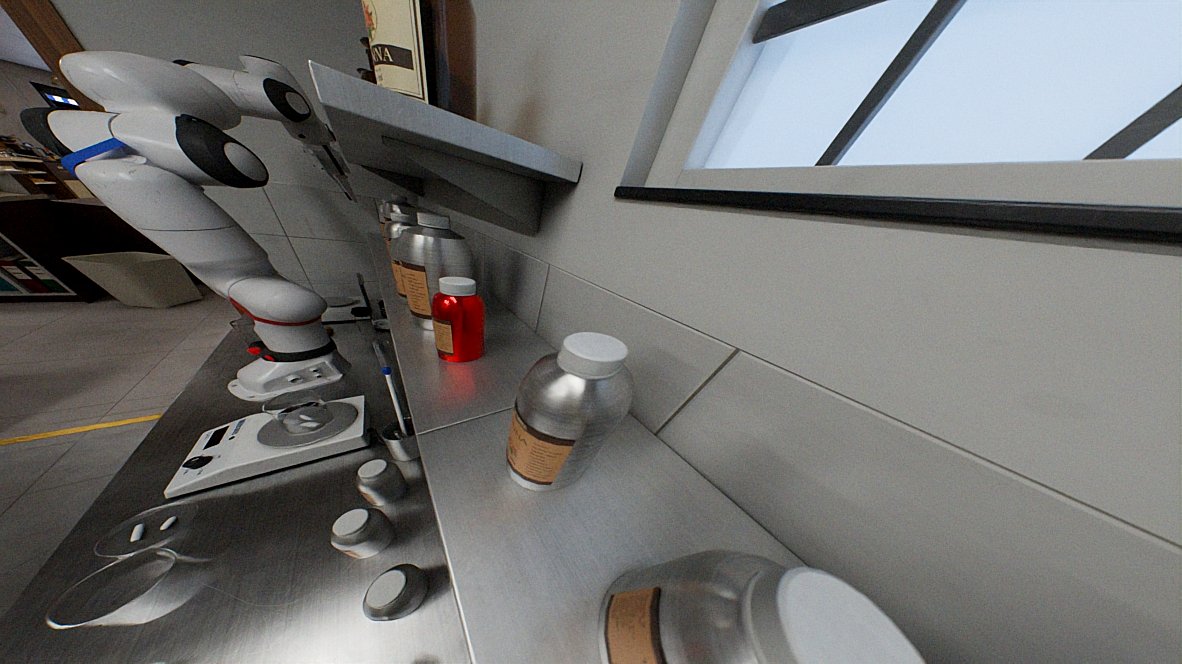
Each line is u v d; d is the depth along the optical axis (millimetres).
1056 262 94
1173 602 92
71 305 1842
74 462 999
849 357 144
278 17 687
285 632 314
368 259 1170
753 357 183
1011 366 106
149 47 632
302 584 352
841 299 141
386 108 178
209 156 389
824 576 75
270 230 951
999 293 105
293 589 347
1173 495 88
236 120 469
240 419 507
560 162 260
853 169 147
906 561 144
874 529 152
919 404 128
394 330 375
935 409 124
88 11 575
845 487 158
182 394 584
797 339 161
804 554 186
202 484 418
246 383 600
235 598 331
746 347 186
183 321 1907
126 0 586
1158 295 83
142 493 410
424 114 189
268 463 452
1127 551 96
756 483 202
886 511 146
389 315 415
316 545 391
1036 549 111
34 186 1764
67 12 565
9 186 1673
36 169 3134
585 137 264
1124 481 94
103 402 1237
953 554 130
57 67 594
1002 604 121
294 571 362
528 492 195
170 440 490
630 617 109
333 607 339
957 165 122
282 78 578
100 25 590
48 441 1047
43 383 1270
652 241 228
